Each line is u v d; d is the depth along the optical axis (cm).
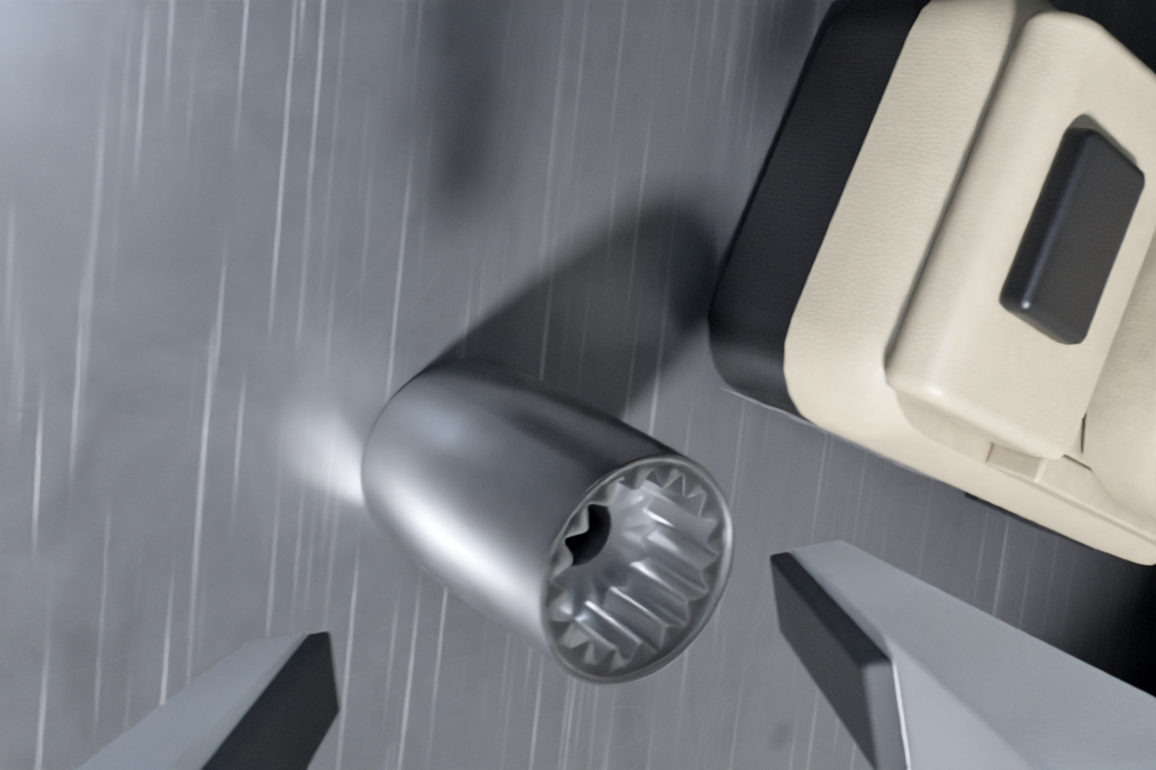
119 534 14.3
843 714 7.8
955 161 16.9
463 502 13.9
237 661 8.9
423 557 14.9
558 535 12.7
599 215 17.9
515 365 17.4
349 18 15.0
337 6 14.9
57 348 13.6
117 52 13.4
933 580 24.7
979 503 23.2
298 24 14.6
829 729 23.4
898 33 18.2
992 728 5.4
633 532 15.0
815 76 19.3
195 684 8.4
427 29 15.6
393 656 17.0
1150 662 31.1
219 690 8.1
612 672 13.6
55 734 14.3
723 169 19.2
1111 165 16.2
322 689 9.2
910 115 17.4
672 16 18.1
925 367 15.8
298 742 8.3
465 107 16.2
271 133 14.6
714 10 18.5
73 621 14.2
